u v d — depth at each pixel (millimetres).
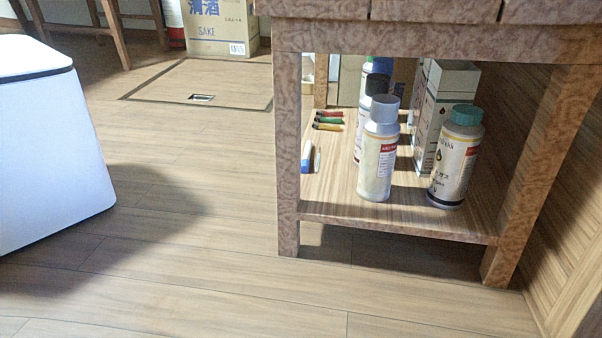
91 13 2094
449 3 468
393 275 744
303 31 537
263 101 1515
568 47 491
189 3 1930
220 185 1003
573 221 614
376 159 691
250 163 1101
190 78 1741
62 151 778
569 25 478
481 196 765
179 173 1053
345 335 634
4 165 717
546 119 547
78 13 2342
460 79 703
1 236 759
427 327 648
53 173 781
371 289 714
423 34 511
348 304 685
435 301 693
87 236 836
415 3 475
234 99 1530
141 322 654
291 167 663
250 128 1301
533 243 711
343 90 1201
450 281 733
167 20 2090
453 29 502
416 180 812
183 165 1089
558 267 627
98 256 785
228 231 848
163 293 705
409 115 1008
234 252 793
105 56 2020
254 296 699
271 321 655
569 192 631
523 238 653
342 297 698
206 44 2028
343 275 742
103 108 1434
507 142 897
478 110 646
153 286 719
